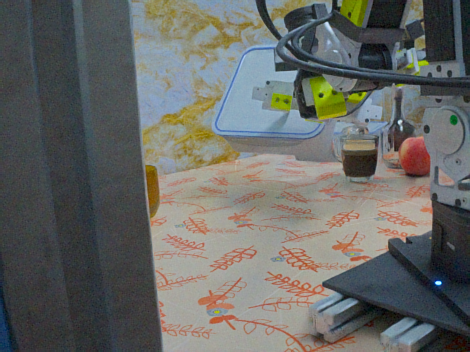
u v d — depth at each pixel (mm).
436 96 496
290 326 522
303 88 699
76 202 133
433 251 536
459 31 471
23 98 112
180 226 869
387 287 510
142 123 1224
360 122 828
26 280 117
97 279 134
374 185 1061
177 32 1255
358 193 1008
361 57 617
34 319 119
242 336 508
